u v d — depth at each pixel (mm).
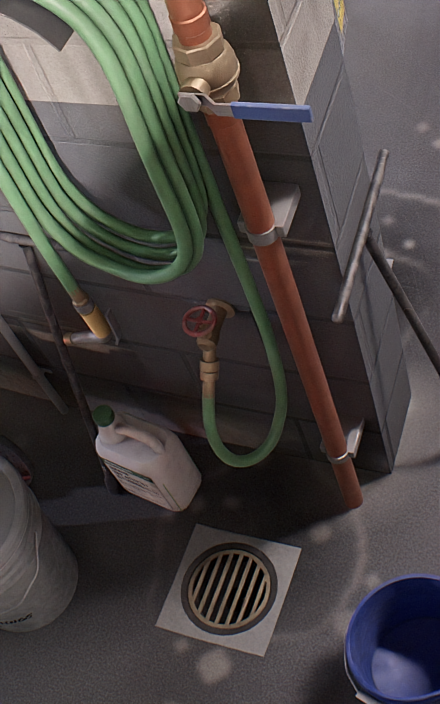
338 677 1498
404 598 1477
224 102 1068
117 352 1875
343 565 1686
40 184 1366
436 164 2454
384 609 1477
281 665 1553
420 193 2394
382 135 2604
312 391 1475
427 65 2771
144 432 1788
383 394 1689
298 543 1755
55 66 1303
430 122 2583
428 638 1501
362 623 1431
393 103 2691
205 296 1579
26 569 1608
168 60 1161
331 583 1663
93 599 1778
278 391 1560
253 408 1822
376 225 1570
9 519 1612
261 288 1493
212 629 1655
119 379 1969
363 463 1823
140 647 1663
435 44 2834
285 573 1710
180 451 1832
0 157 1293
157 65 1131
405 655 1488
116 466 1850
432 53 2806
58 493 2013
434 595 1455
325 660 1535
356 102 2744
